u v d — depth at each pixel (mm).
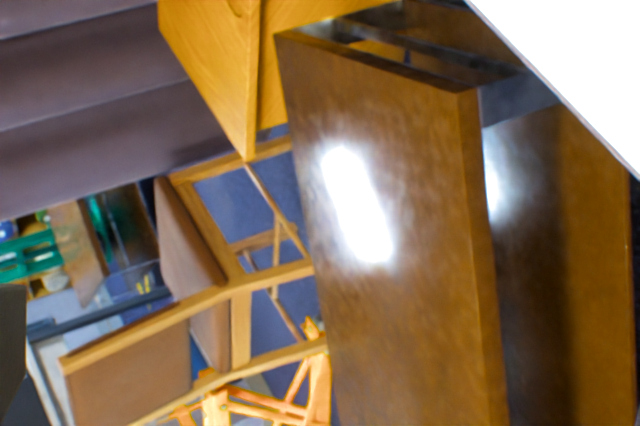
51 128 2821
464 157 1357
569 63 534
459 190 1388
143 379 2681
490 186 1852
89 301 5361
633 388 1654
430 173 1449
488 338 1473
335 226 1841
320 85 1705
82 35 2636
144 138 2930
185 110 2969
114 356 2531
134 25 2687
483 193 1390
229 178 3862
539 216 1737
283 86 1858
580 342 1744
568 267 1706
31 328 7498
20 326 100
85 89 2608
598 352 1704
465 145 1352
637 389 1912
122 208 5132
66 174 2870
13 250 5837
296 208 3295
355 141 1647
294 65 1780
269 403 3425
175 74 2716
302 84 1774
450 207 1427
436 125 1390
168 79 2718
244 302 2717
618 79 503
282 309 3099
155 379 2716
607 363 1690
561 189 1655
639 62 486
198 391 2874
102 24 2662
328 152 1763
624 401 1680
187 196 2867
